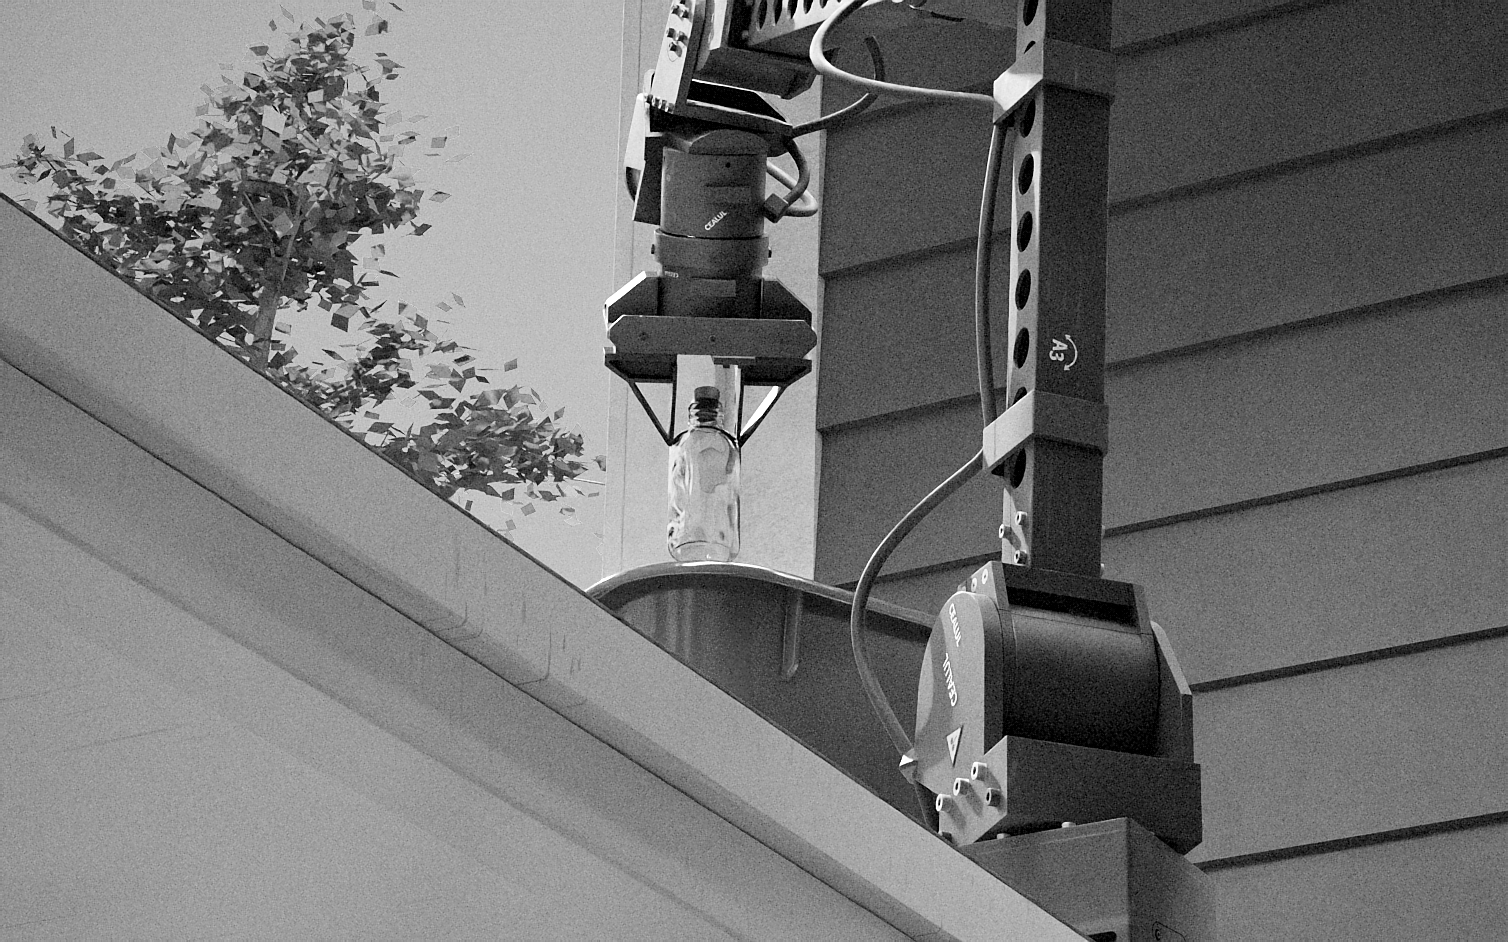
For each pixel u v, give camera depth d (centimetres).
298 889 141.9
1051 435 180.2
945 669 178.1
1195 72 371.7
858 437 375.0
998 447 182.5
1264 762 342.2
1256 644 346.2
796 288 383.1
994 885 148.8
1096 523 180.1
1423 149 357.4
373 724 118.5
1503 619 335.8
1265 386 355.9
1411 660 339.8
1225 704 346.5
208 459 112.0
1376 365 351.3
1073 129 185.9
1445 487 344.1
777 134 239.3
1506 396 343.6
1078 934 154.2
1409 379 349.0
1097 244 184.4
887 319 377.9
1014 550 180.4
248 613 113.9
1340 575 345.2
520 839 126.5
